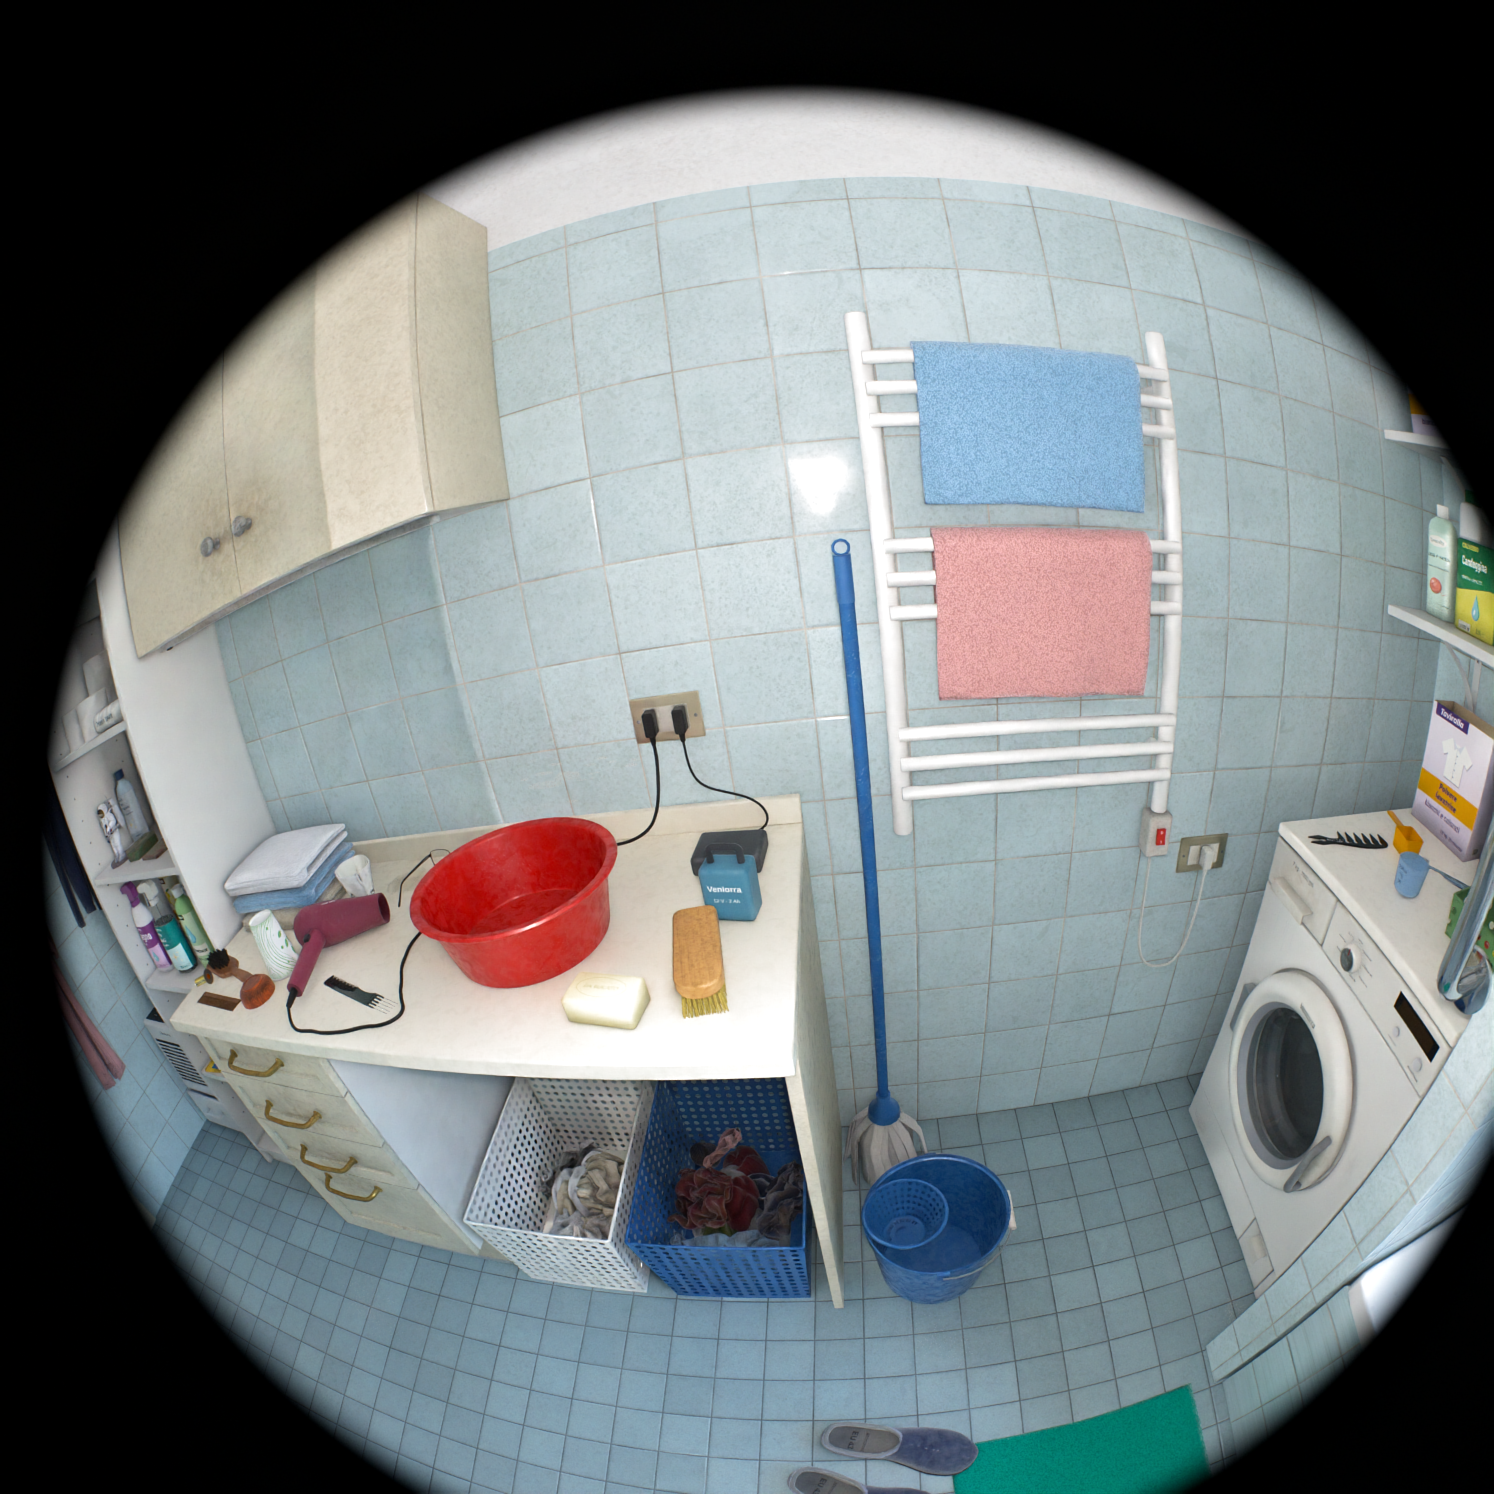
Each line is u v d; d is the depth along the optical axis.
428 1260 1.288
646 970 0.900
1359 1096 0.766
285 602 1.003
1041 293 0.752
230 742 1.095
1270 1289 0.743
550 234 0.697
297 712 1.121
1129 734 1.125
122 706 0.751
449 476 0.747
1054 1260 1.213
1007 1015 1.451
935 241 0.718
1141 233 0.652
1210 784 1.165
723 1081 1.570
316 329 0.538
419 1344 1.060
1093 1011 1.448
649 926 0.987
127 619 0.726
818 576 1.016
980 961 1.375
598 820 1.213
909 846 1.247
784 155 0.634
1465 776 0.805
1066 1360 0.987
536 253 0.715
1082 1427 0.830
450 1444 0.829
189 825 0.962
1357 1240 0.553
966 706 1.114
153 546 0.664
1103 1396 0.885
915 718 1.128
